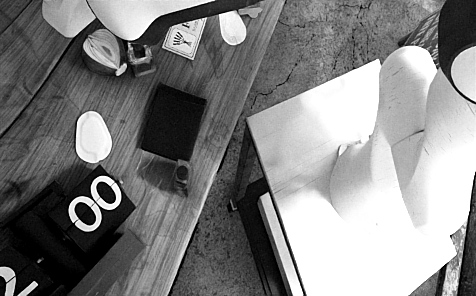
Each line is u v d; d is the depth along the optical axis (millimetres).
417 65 628
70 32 548
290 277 1385
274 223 1413
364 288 891
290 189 889
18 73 741
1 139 710
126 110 787
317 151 936
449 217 585
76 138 740
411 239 964
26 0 778
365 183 765
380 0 2260
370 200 793
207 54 875
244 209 1485
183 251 762
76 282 644
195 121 810
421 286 1896
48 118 737
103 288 671
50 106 743
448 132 507
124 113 784
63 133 738
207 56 874
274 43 1950
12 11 766
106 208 683
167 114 794
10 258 629
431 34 1785
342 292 872
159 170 780
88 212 672
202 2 381
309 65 1988
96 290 646
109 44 760
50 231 656
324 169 930
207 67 868
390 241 943
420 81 619
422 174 572
